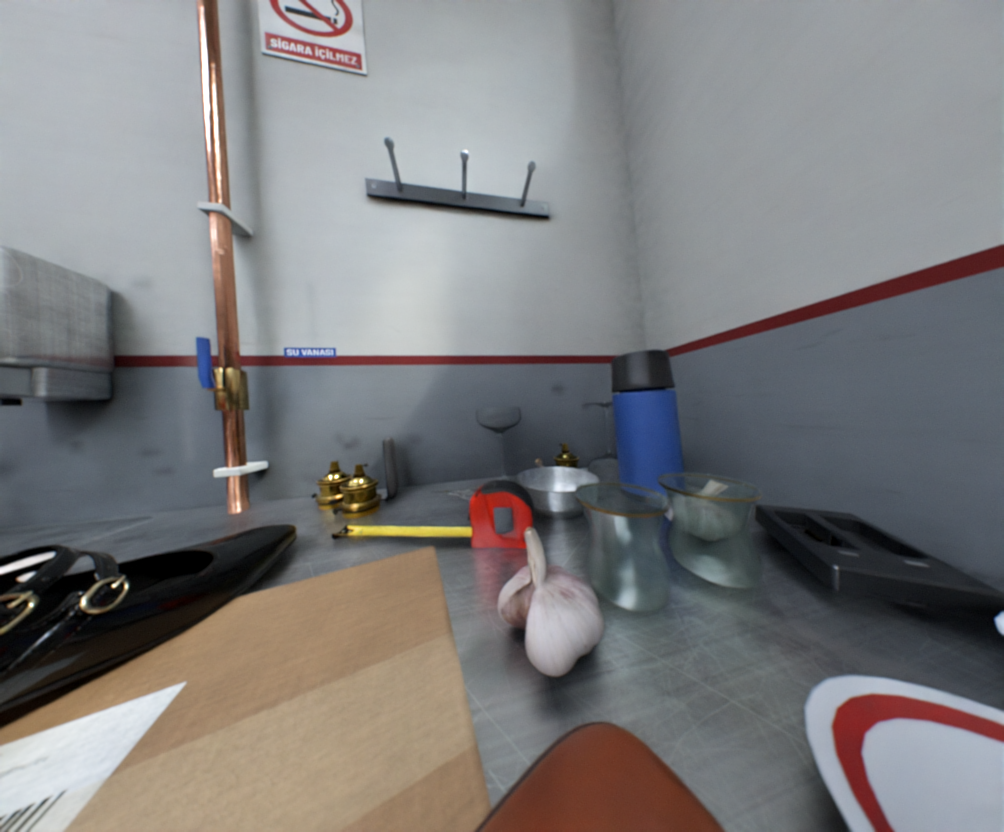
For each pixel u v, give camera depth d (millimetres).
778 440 321
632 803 56
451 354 442
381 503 338
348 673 110
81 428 337
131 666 119
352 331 411
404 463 419
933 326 212
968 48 189
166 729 93
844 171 252
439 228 446
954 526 210
